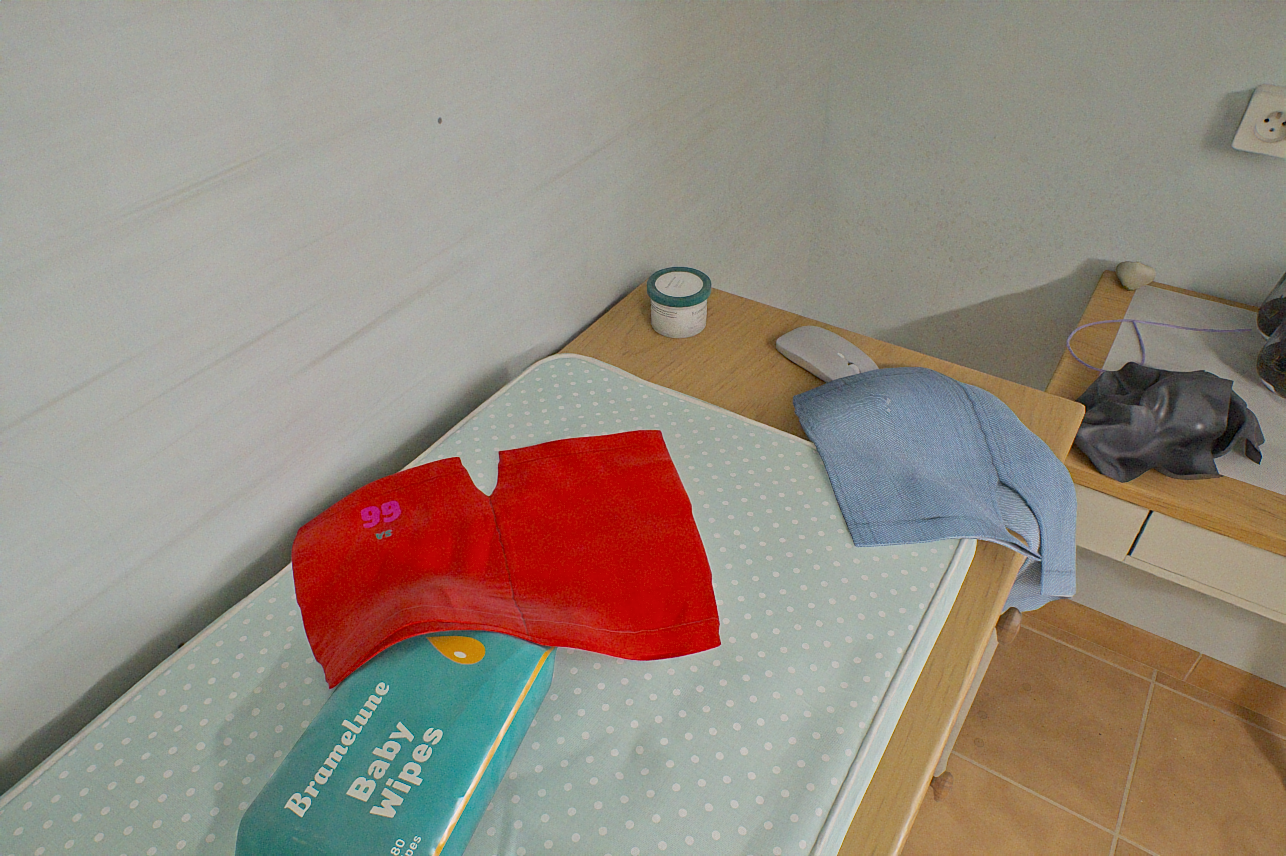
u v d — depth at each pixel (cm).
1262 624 149.3
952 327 149.5
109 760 54.6
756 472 72.7
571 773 53.2
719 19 102.5
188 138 54.0
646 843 49.7
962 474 77.6
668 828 50.4
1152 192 121.4
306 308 66.0
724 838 50.2
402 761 48.0
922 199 139.7
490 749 49.3
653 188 103.1
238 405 63.9
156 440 59.3
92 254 51.6
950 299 146.8
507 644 53.7
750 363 92.8
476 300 82.6
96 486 56.8
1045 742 155.0
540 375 83.7
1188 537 97.9
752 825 51.0
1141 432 96.2
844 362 89.4
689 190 110.8
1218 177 116.2
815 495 70.8
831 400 83.3
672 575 63.9
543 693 54.6
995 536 67.7
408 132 68.5
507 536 67.0
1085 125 121.3
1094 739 155.3
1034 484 77.6
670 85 98.4
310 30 58.4
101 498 57.4
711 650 59.5
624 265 103.5
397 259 72.2
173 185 54.2
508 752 51.0
